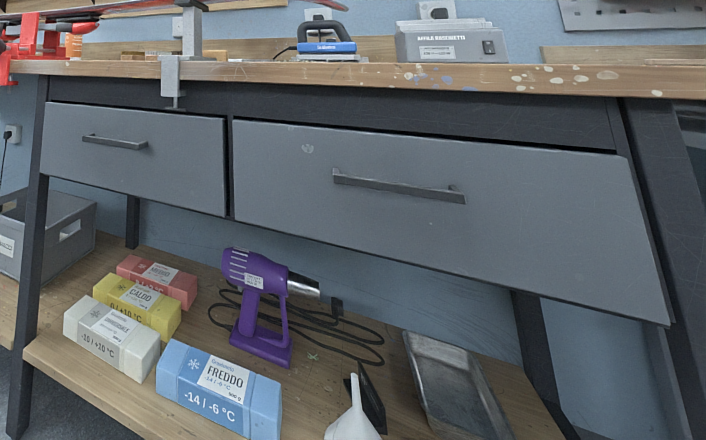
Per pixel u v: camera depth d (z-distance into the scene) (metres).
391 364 0.759
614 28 0.800
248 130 0.618
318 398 0.678
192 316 0.894
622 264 0.387
